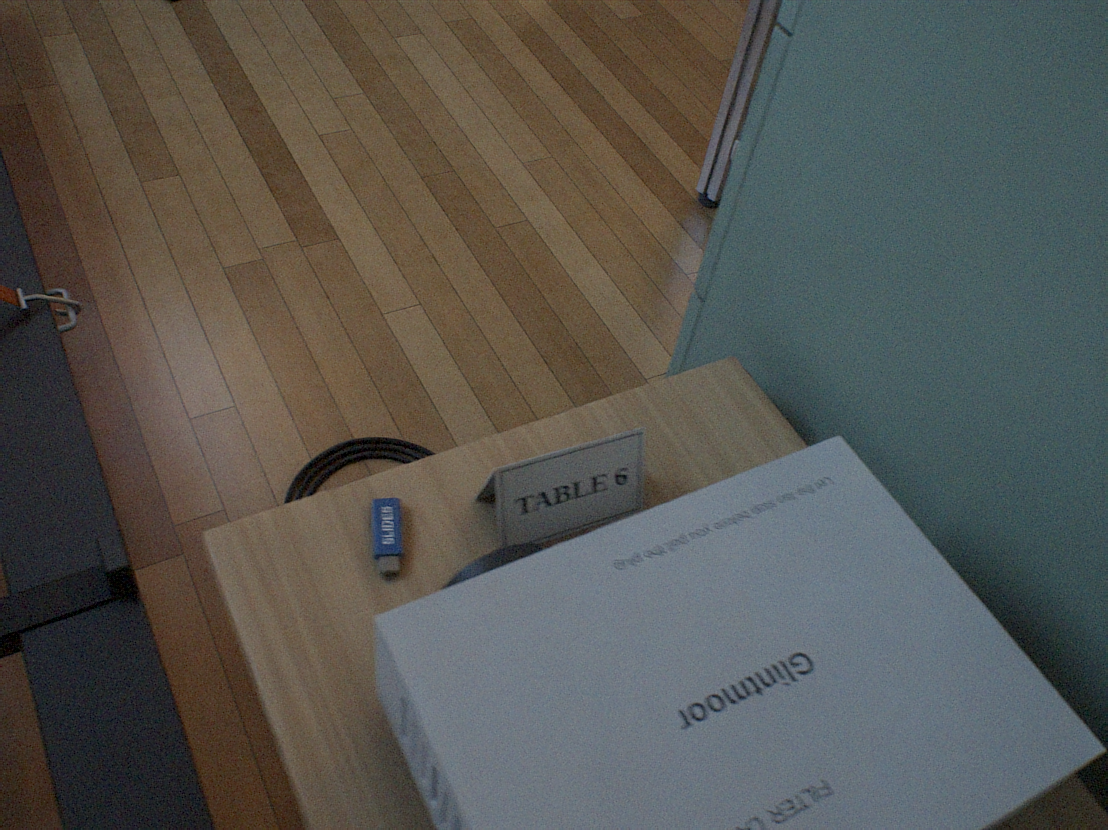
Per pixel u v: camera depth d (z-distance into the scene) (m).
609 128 1.735
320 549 0.604
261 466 1.194
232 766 0.970
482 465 0.660
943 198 0.584
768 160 0.711
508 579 0.498
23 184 1.449
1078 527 0.569
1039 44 0.501
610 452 0.616
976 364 0.599
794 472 0.566
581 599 0.496
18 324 1.058
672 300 1.477
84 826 0.758
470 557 0.615
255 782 0.963
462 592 0.490
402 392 1.296
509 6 1.952
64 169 1.481
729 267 0.791
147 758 0.795
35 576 0.880
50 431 0.978
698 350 0.868
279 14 1.825
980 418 0.609
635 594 0.502
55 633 0.850
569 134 1.708
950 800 0.455
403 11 1.888
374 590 0.592
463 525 0.629
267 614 0.573
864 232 0.649
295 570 0.593
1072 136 0.501
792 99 0.671
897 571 0.532
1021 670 0.504
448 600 0.486
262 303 1.363
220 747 0.980
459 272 1.454
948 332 0.611
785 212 0.712
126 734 0.805
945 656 0.503
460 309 1.406
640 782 0.442
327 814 0.508
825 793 0.450
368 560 0.604
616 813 0.432
